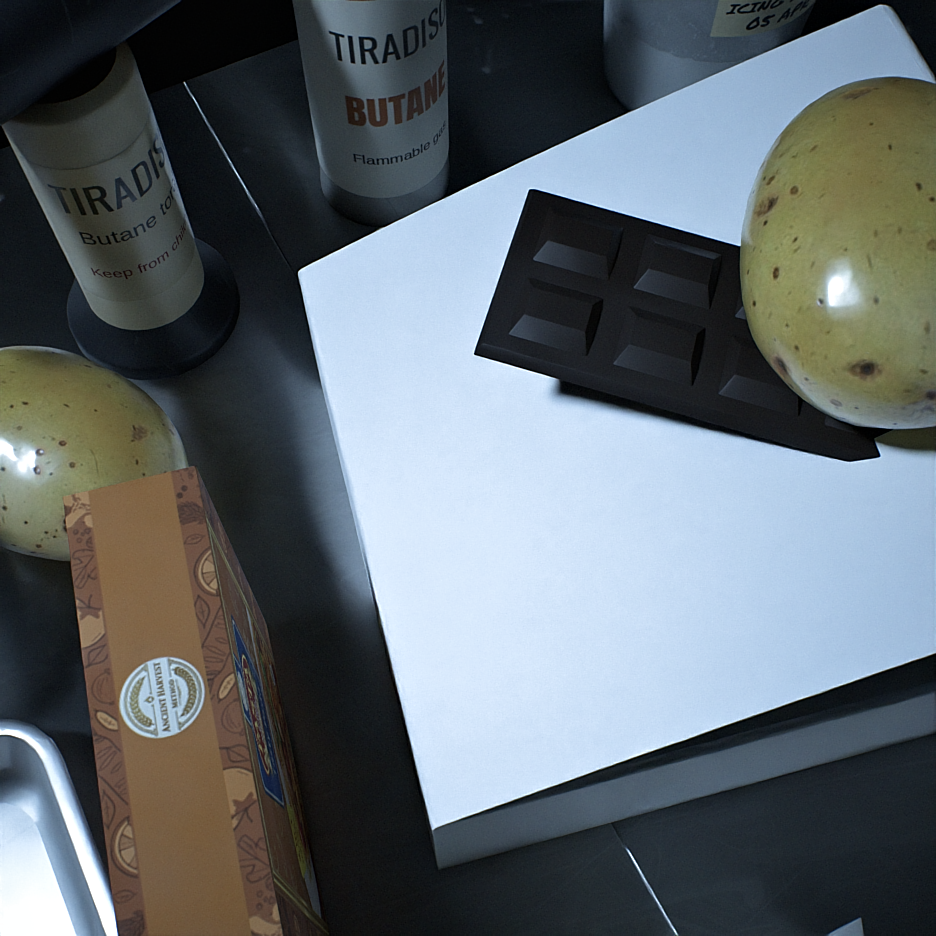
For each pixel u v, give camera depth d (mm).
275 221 526
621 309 337
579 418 356
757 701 308
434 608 351
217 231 523
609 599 332
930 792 408
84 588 306
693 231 367
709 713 311
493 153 544
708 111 381
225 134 550
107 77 376
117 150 392
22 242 520
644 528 336
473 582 350
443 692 341
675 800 397
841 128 298
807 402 328
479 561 351
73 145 381
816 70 375
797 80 376
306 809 405
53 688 425
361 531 371
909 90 302
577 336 328
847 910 390
